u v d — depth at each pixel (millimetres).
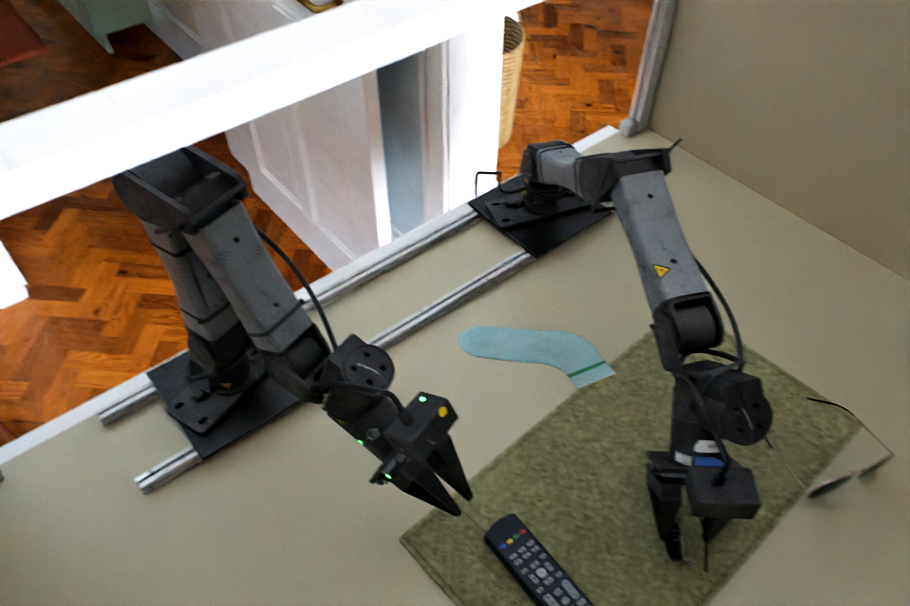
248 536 960
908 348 1167
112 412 1065
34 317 2300
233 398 1061
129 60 3319
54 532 966
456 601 899
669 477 892
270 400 1070
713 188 1432
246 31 2044
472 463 1030
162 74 312
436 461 872
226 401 1057
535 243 1291
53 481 1014
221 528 967
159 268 2442
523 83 3194
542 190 1289
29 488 1008
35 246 2513
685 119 1476
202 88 305
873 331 1190
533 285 1259
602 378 1120
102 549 950
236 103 307
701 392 820
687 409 841
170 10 3188
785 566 933
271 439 1057
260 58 321
